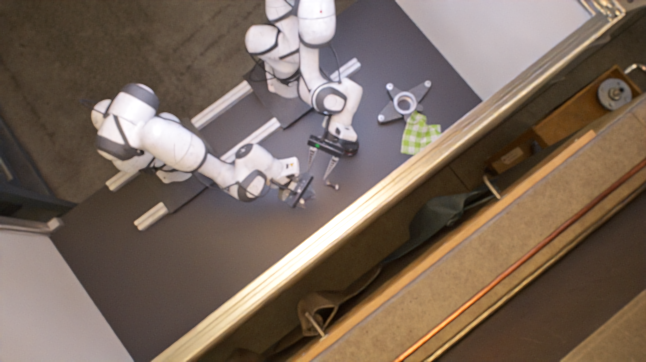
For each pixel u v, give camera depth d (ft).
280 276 3.473
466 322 3.484
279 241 6.338
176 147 4.132
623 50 9.461
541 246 3.510
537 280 3.582
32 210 8.258
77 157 9.147
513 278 3.534
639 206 3.495
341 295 5.847
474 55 6.066
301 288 8.739
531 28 4.835
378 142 6.550
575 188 3.641
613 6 3.804
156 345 6.129
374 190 3.572
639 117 3.734
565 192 3.636
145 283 6.255
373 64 6.732
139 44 9.513
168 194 6.290
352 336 3.471
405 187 3.577
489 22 5.356
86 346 5.390
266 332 8.616
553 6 4.389
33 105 9.317
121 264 6.296
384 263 7.483
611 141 3.699
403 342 3.463
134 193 6.447
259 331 8.619
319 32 4.488
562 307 2.822
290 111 6.467
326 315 6.223
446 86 6.677
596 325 2.346
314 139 5.101
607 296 2.546
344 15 6.853
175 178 6.225
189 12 9.621
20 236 5.750
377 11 6.861
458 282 3.531
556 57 3.740
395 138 6.559
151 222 6.288
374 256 8.828
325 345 3.604
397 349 3.456
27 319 4.796
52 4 9.658
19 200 7.045
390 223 8.925
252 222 6.379
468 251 3.567
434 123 6.591
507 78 5.780
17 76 9.414
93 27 9.575
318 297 4.815
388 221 8.931
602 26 3.777
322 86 4.880
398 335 3.471
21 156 8.412
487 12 5.269
